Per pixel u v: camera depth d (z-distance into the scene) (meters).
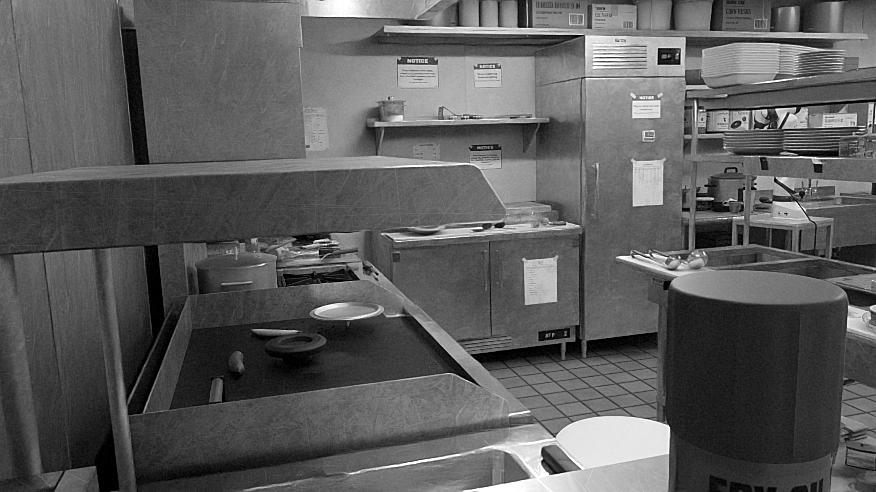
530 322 4.120
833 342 0.129
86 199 0.563
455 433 1.226
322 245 3.439
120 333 1.504
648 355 4.368
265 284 2.057
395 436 1.193
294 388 1.430
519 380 3.992
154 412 1.070
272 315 1.975
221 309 1.931
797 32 4.821
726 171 4.870
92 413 1.210
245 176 0.596
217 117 1.882
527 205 4.427
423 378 1.192
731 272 0.154
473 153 4.590
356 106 4.323
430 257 3.876
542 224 4.057
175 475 1.093
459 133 4.544
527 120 4.364
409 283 3.863
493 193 0.665
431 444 1.170
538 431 1.208
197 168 0.753
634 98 4.057
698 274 0.153
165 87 1.833
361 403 1.166
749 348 0.128
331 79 4.254
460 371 1.535
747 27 4.777
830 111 5.382
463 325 3.996
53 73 1.128
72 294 1.140
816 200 4.739
